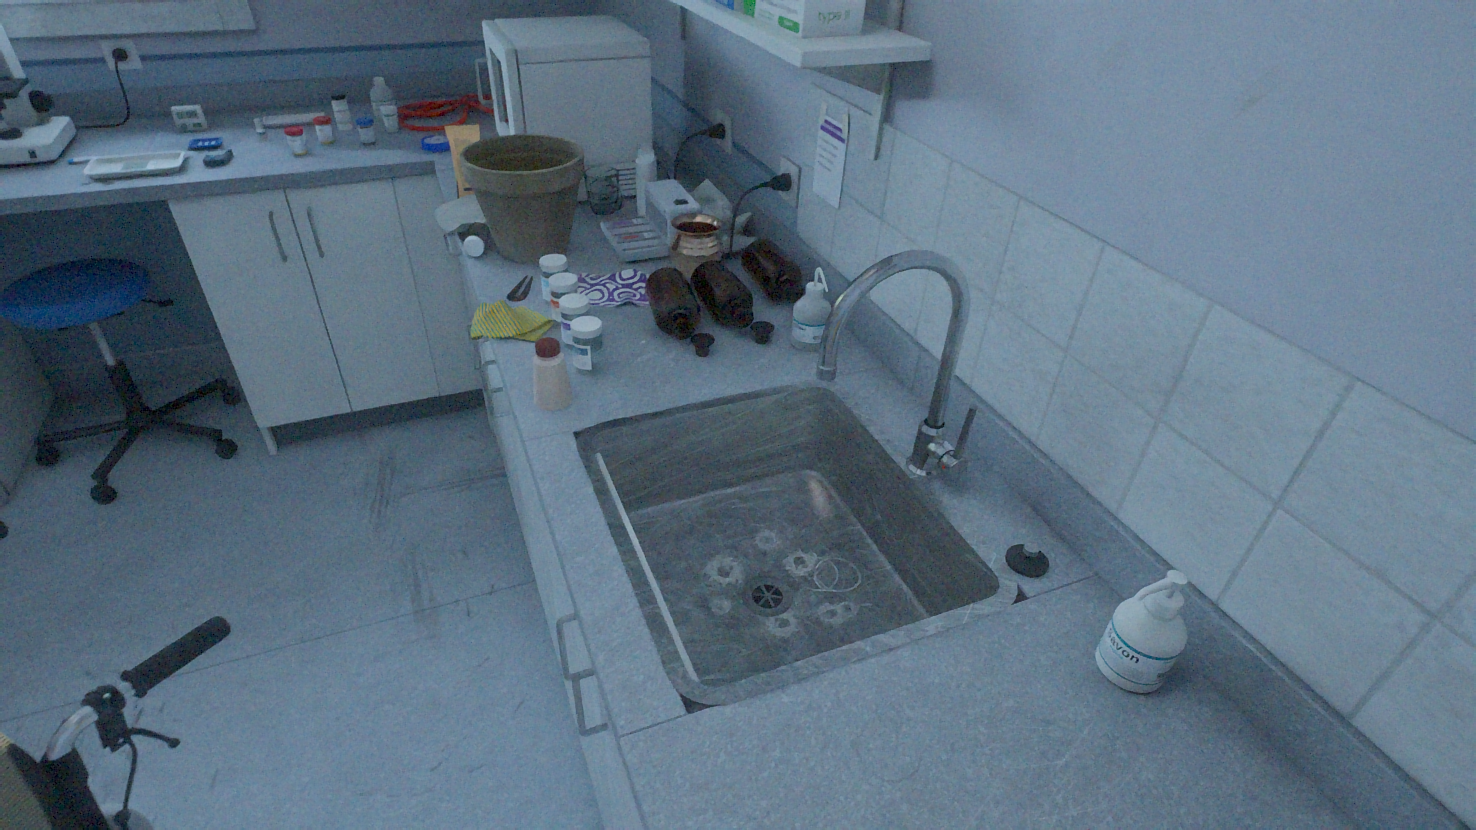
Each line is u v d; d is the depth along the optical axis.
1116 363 0.927
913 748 0.806
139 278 2.251
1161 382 0.874
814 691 0.856
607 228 1.752
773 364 1.384
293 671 1.886
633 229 1.759
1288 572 0.780
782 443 1.386
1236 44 0.733
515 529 2.292
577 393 1.293
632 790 0.787
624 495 1.313
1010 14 0.983
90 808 0.809
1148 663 0.835
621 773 1.034
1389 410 0.667
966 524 1.072
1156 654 0.826
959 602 1.099
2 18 2.135
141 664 0.849
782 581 1.230
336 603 2.054
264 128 2.335
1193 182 0.800
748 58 1.698
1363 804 0.746
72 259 2.539
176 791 1.646
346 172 2.101
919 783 0.777
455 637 1.981
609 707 0.834
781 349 1.425
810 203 1.551
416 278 2.355
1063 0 0.904
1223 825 0.753
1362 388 0.684
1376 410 0.677
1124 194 0.880
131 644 1.932
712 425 1.299
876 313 1.384
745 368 1.371
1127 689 0.867
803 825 0.740
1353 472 0.704
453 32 2.584
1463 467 0.626
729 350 1.417
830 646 1.135
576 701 1.008
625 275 1.596
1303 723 0.786
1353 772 0.748
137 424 2.457
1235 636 0.839
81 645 1.925
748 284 1.627
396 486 2.423
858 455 1.291
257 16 2.366
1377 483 0.688
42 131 2.082
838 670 0.879
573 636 1.295
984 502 1.112
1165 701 0.861
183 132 2.282
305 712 1.801
